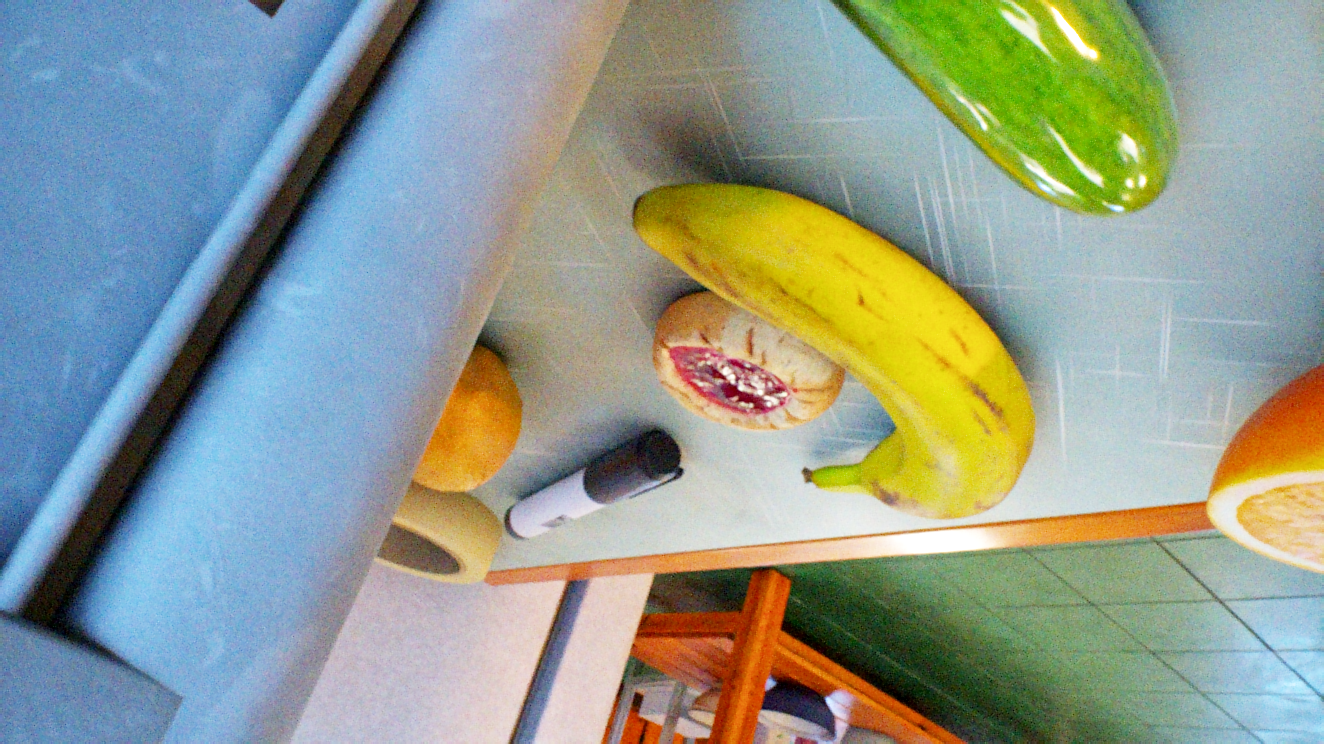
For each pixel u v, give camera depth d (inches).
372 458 4.11
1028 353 10.10
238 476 3.78
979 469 9.98
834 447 13.01
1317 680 102.75
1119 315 9.22
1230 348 9.15
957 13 5.65
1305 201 7.49
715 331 10.46
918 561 106.73
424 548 21.11
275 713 3.73
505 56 4.93
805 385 10.69
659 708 167.64
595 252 10.82
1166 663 110.68
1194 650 105.32
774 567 121.12
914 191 8.63
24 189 3.75
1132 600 99.36
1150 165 6.37
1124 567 93.81
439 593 24.92
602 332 12.24
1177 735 130.03
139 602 3.52
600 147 9.34
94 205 3.89
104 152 3.95
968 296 9.61
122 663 3.41
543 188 5.19
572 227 10.55
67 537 3.44
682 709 163.60
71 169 3.86
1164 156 6.40
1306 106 6.81
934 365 8.80
